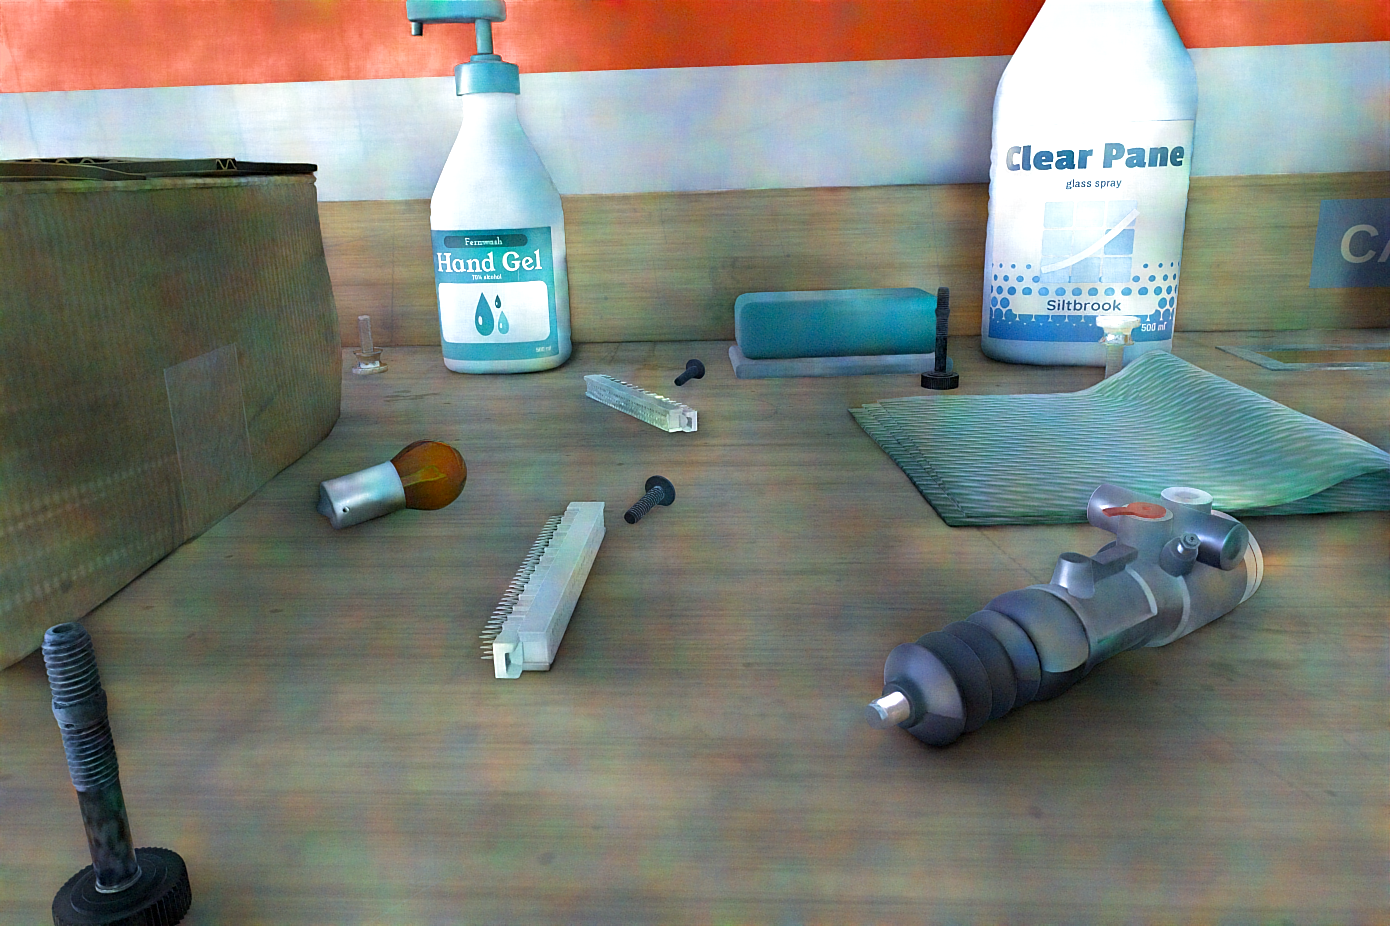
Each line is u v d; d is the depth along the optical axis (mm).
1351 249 583
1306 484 299
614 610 249
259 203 360
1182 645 222
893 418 402
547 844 163
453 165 519
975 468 334
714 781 178
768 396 472
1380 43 570
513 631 220
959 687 178
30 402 235
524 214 516
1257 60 577
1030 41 488
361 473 311
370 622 246
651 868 157
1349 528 287
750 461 370
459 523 314
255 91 618
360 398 494
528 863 159
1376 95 578
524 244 519
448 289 528
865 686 209
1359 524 290
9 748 196
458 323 531
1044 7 488
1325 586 250
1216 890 148
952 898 149
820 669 217
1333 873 151
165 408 292
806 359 515
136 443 277
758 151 609
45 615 238
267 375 361
